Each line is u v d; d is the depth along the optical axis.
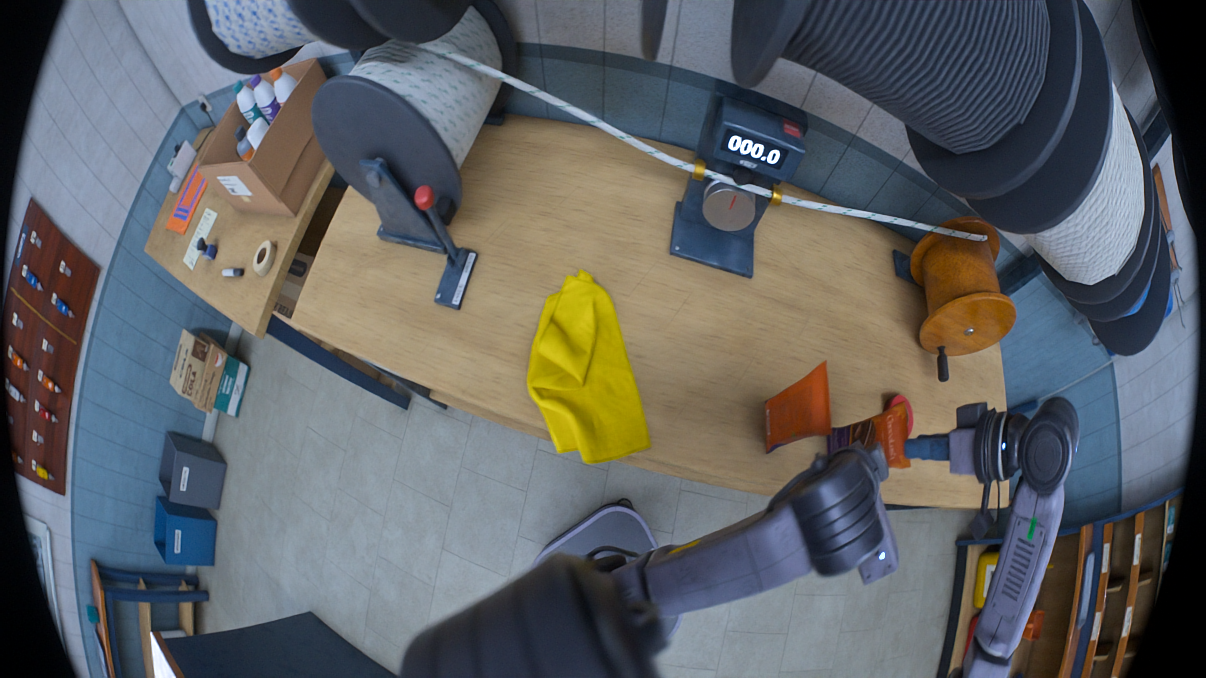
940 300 0.494
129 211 0.583
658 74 0.615
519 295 0.625
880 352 0.597
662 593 0.322
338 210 0.693
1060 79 0.076
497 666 0.090
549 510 1.310
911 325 0.617
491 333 0.602
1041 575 0.114
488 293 0.625
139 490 0.659
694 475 1.183
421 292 0.625
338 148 0.475
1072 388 0.695
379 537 1.236
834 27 0.184
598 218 0.677
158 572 0.674
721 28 0.501
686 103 0.652
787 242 0.671
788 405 0.453
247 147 0.573
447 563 1.224
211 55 0.219
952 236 0.477
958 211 0.557
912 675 0.960
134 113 0.473
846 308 0.626
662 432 0.553
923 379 0.577
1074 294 0.188
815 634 1.115
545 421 0.556
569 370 0.553
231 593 1.012
